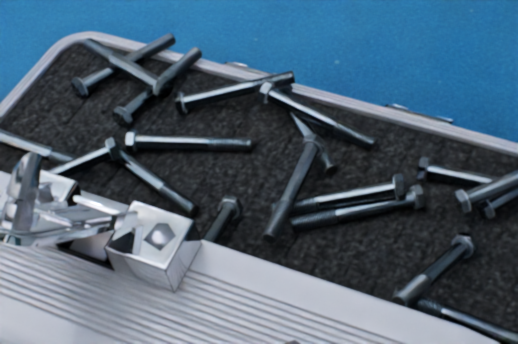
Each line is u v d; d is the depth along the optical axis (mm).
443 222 614
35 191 171
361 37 819
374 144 660
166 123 692
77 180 661
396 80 780
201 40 831
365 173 646
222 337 184
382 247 604
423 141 661
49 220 177
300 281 189
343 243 608
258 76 714
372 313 183
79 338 187
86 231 180
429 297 577
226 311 187
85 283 195
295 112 665
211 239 589
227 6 860
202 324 186
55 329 189
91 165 649
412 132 668
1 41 851
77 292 194
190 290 191
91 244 198
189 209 626
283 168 654
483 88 767
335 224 619
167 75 706
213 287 191
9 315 192
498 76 775
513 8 830
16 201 168
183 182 652
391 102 764
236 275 191
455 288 579
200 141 663
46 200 189
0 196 199
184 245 189
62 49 753
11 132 698
